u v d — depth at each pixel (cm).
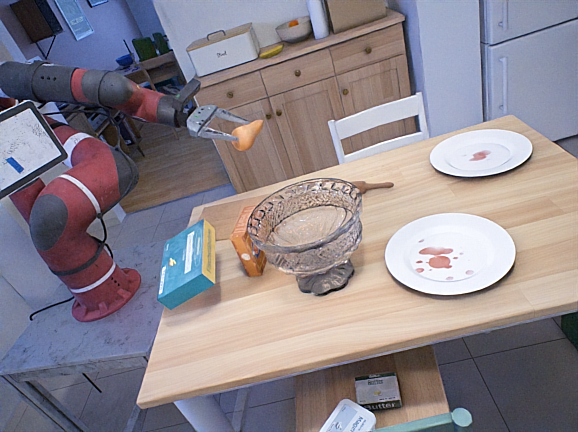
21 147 98.9
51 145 104.5
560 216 89.3
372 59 229.2
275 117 244.7
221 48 231.9
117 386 189.0
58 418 122.2
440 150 122.7
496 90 218.7
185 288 88.6
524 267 81.0
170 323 98.3
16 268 210.5
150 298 115.6
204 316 96.8
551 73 215.4
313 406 102.6
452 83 222.2
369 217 109.1
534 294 75.5
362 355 77.5
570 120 230.4
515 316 73.6
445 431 54.9
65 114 319.3
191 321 96.7
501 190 102.2
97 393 189.2
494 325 74.7
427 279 83.9
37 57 368.5
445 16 203.8
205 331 92.6
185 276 89.3
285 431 148.0
